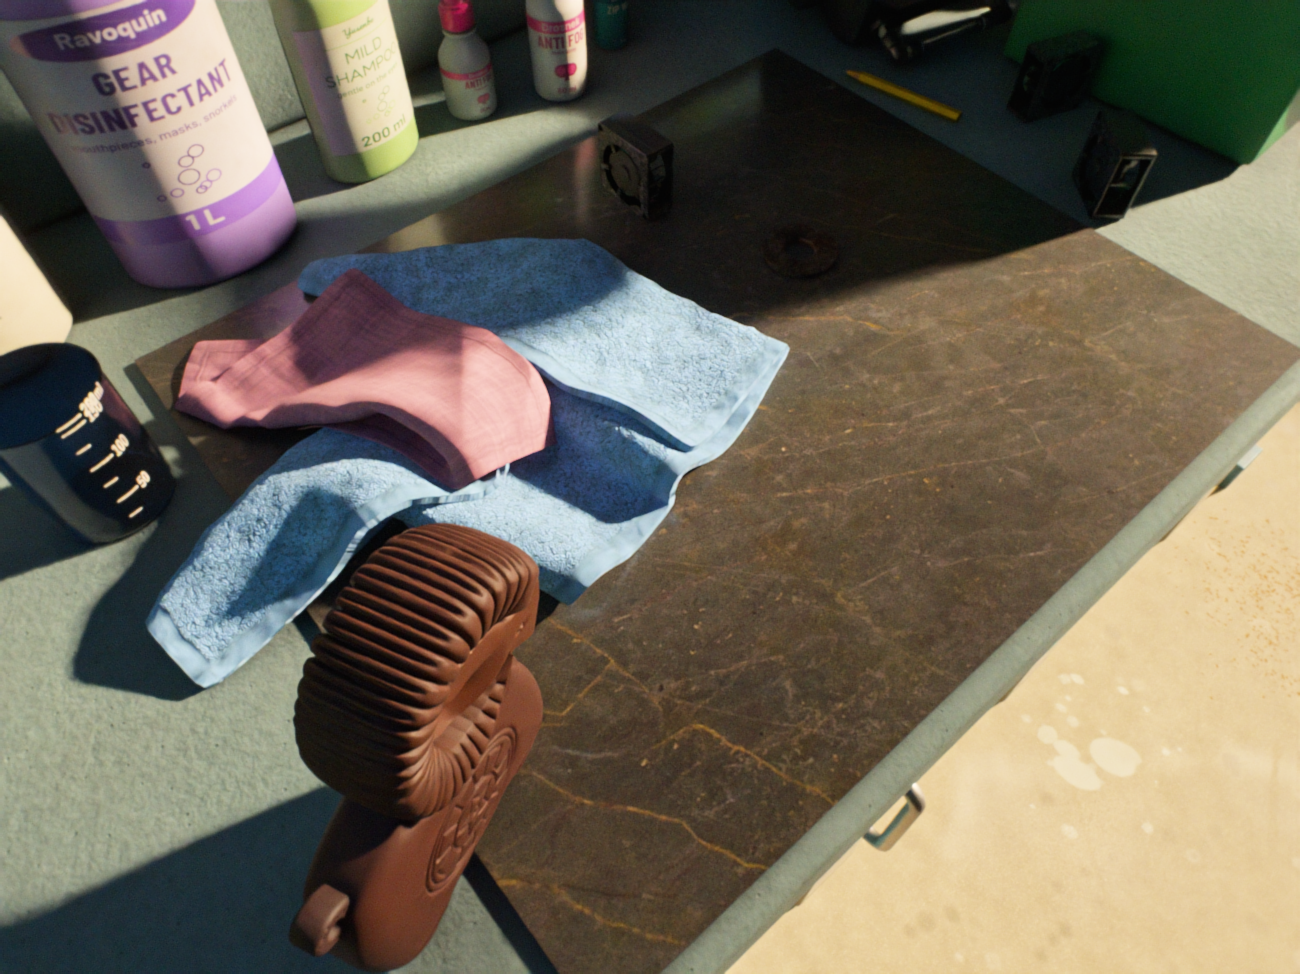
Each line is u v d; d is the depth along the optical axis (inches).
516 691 11.48
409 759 8.63
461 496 15.37
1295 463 58.26
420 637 8.63
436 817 10.26
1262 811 45.52
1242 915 42.73
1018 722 48.26
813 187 21.95
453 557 9.30
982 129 23.54
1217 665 50.12
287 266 20.53
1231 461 17.56
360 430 16.33
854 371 18.42
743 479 16.85
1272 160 22.72
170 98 16.90
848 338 18.97
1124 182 20.94
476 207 21.54
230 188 18.80
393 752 8.60
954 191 21.84
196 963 12.29
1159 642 50.95
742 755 13.81
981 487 16.72
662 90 24.65
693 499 16.59
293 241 21.03
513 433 15.95
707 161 22.57
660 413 16.79
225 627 14.75
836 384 18.22
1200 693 49.18
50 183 20.71
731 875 12.81
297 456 16.01
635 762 13.76
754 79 24.73
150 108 16.80
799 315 19.37
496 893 12.80
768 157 22.66
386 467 15.24
